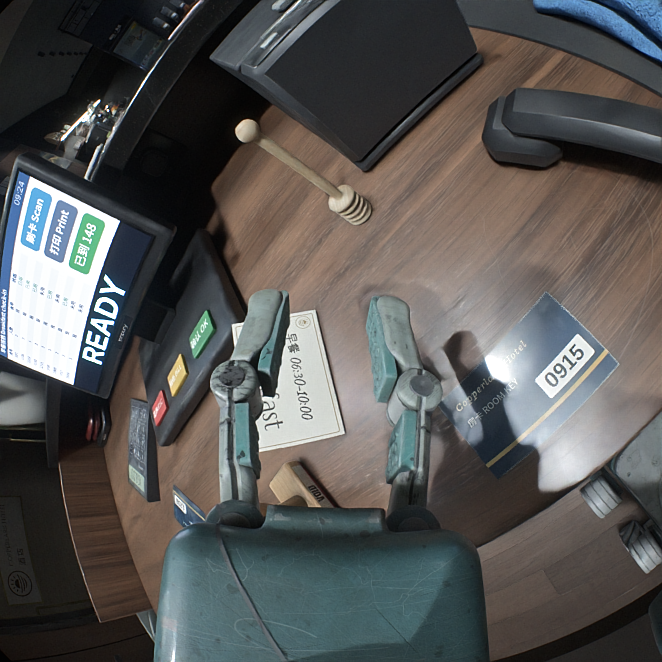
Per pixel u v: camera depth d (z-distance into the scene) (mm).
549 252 134
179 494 321
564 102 97
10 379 410
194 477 302
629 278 107
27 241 174
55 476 2291
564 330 125
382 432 179
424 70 152
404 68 147
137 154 352
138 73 5303
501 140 132
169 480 342
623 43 88
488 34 159
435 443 158
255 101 356
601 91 110
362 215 201
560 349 126
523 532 779
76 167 3023
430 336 170
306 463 209
